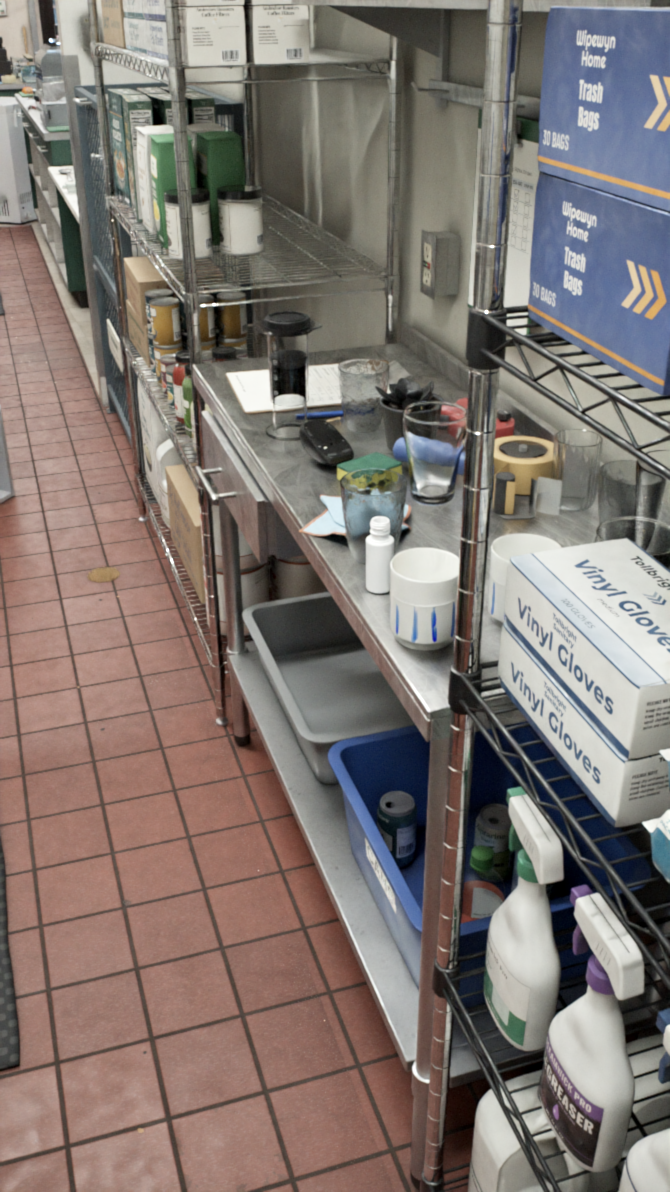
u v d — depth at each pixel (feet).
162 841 7.346
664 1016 2.733
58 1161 5.319
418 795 6.074
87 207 13.428
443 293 6.459
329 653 7.783
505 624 3.166
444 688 3.722
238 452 6.067
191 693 8.882
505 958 3.569
